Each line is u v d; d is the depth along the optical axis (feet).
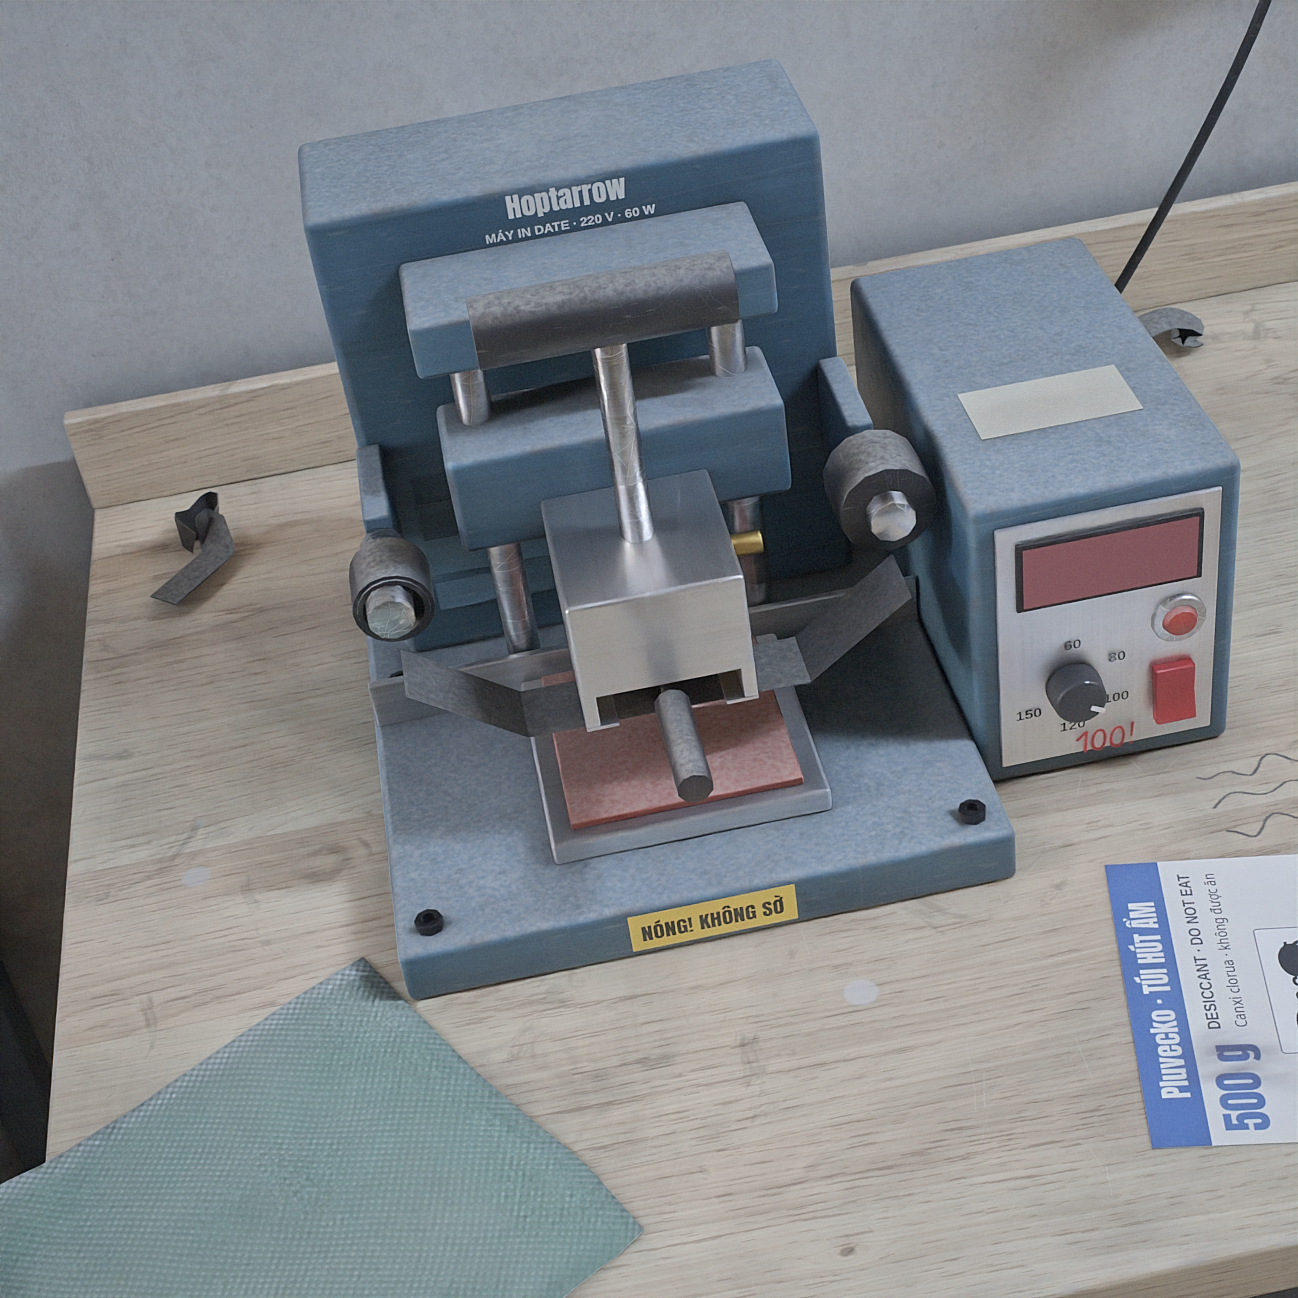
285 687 3.521
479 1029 2.883
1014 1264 2.498
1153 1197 2.548
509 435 2.961
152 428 3.929
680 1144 2.692
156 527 3.944
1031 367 3.095
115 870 3.219
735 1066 2.780
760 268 2.855
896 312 3.262
